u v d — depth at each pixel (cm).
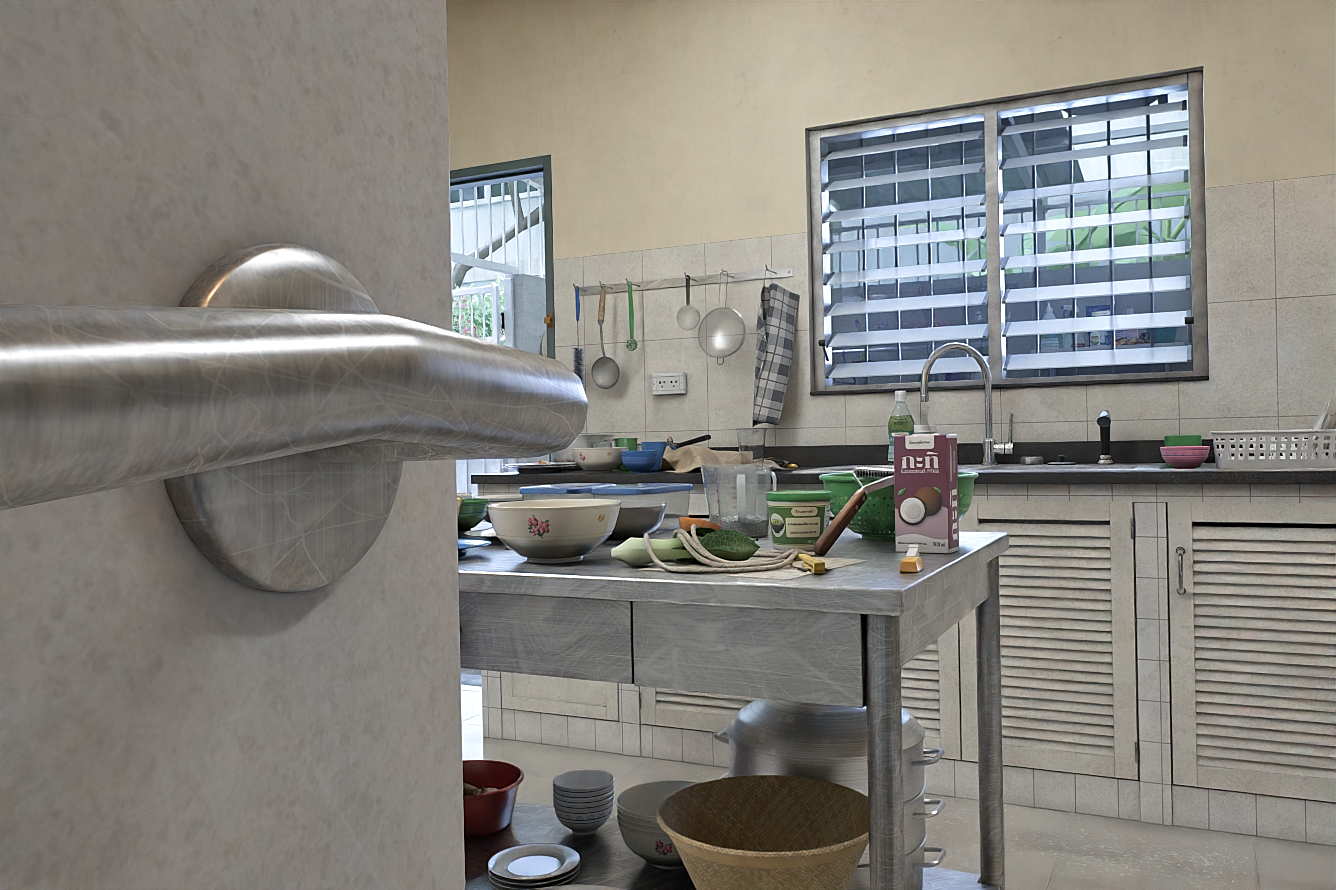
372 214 22.6
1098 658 266.3
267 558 18.4
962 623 280.7
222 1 18.5
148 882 16.6
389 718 22.9
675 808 143.5
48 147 15.2
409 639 23.6
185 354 9.4
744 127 369.8
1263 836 250.9
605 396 395.8
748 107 369.0
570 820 193.8
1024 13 328.1
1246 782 251.8
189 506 17.2
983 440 324.1
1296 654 247.9
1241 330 303.0
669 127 382.7
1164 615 259.2
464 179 426.6
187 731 17.5
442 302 25.2
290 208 20.1
